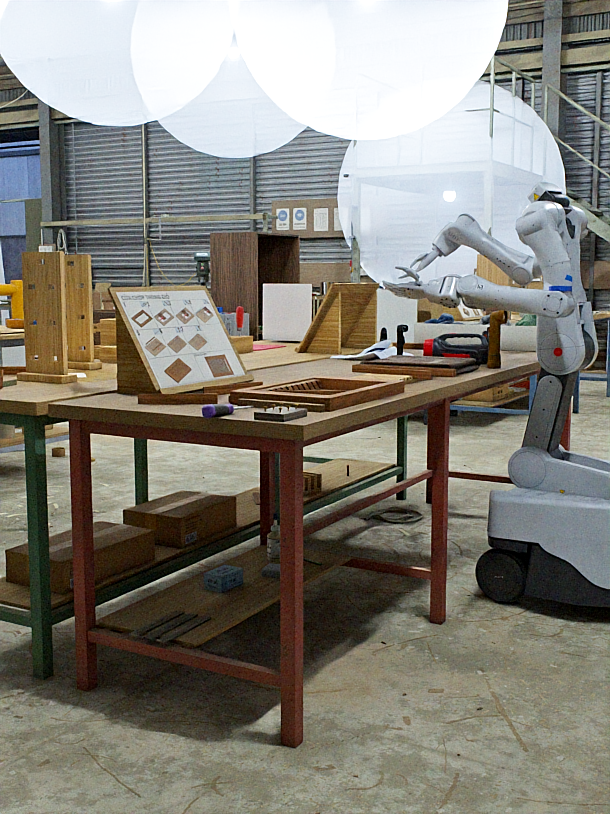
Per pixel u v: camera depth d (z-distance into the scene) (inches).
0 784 84.05
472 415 305.15
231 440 90.19
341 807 80.42
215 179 533.49
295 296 185.37
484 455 237.44
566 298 119.51
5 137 708.50
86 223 556.66
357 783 84.21
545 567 125.16
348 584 138.40
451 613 126.53
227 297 361.12
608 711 98.11
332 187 499.60
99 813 79.52
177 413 91.75
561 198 129.19
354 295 166.90
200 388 108.09
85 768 86.78
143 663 110.25
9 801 81.34
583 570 122.65
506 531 127.41
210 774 85.73
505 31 440.92
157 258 559.00
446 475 120.56
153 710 98.34
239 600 109.99
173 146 544.78
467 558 151.10
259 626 121.86
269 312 188.53
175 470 219.23
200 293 117.98
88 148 574.92
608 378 351.19
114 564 119.15
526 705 99.48
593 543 122.72
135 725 95.07
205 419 89.68
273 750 90.06
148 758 88.57
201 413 91.75
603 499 125.71
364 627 121.51
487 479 181.25
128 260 569.83
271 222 520.25
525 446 133.04
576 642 116.54
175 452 241.49
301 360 148.78
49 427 221.82
